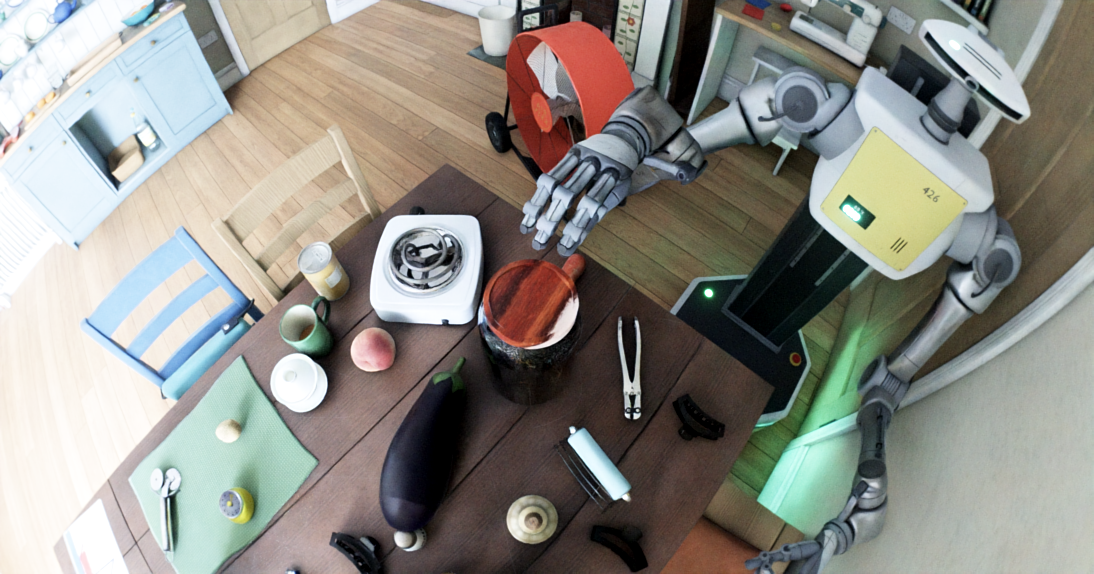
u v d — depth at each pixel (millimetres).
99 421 1377
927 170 449
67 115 1521
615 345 786
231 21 2441
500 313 545
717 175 2021
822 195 658
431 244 869
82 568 481
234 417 718
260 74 2786
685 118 2266
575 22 1509
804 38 1500
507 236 929
